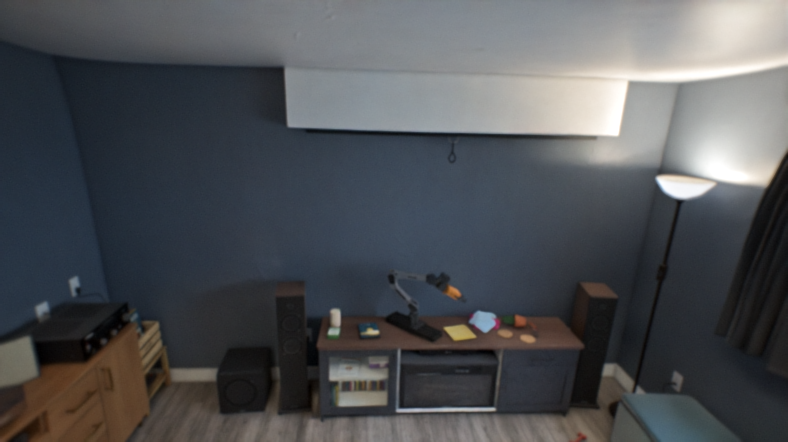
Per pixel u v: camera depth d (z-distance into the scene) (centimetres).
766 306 212.9
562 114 271.7
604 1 86.6
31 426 199.8
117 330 250.4
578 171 299.3
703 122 264.6
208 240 298.1
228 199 290.1
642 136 294.4
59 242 258.3
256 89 269.7
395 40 144.6
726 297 247.2
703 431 238.4
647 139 295.3
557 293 328.2
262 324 320.8
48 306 251.5
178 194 287.0
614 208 309.5
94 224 289.7
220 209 291.9
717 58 176.9
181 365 327.2
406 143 285.7
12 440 191.4
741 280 227.3
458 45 151.7
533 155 293.8
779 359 208.3
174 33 143.4
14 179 230.8
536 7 92.8
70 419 212.6
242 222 295.6
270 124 276.7
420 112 265.7
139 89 265.5
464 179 295.9
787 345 205.8
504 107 268.1
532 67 219.7
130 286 305.0
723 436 237.3
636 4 89.1
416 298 322.3
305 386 295.3
